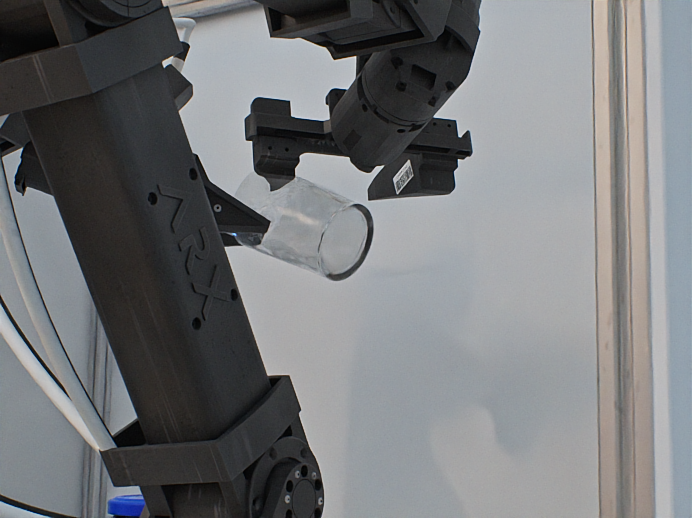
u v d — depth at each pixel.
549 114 1.093
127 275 0.517
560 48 1.096
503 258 1.099
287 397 0.569
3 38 0.496
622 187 0.418
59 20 0.468
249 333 0.554
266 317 1.241
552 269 1.071
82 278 1.348
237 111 1.300
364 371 1.166
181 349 0.521
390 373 1.149
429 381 1.125
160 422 0.548
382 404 1.150
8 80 0.487
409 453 1.126
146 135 0.504
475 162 1.129
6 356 1.247
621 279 0.414
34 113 0.504
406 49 0.734
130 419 1.326
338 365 1.184
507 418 1.076
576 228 1.064
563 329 1.058
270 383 0.582
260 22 1.299
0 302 0.620
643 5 0.419
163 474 0.545
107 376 1.344
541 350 1.067
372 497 1.142
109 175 0.498
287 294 1.230
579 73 1.082
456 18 0.740
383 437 1.144
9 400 1.246
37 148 0.512
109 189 0.501
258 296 1.250
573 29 1.091
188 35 0.981
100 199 0.506
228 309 0.542
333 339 1.191
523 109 1.109
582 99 1.077
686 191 0.426
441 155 0.864
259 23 1.299
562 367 1.053
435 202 1.147
